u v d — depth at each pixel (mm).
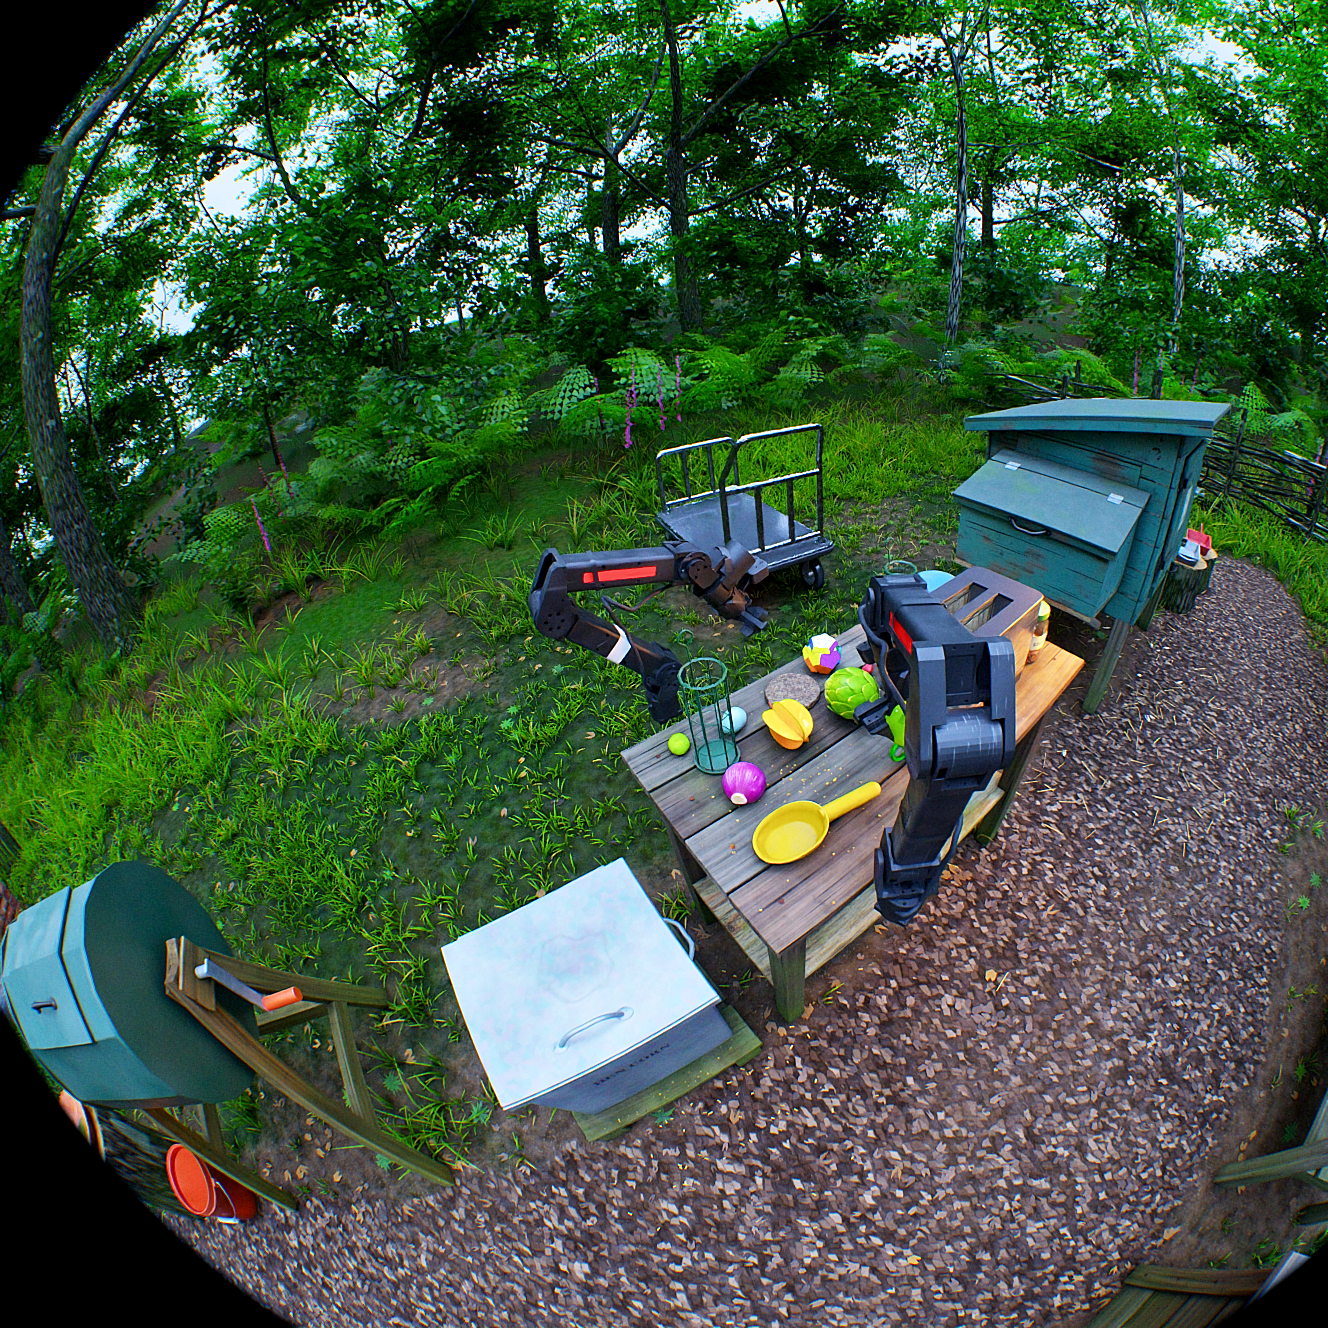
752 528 2832
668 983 684
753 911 627
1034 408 1807
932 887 535
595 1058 564
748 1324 286
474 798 1664
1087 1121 611
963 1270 352
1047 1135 617
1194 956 880
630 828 1564
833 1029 979
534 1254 404
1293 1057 440
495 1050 552
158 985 251
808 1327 271
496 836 1524
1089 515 1332
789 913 621
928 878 575
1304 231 7495
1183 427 1092
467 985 647
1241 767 1380
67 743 1322
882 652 539
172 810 1349
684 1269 428
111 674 2219
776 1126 769
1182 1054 654
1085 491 1413
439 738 1937
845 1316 291
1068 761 1611
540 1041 579
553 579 702
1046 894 1204
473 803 1643
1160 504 1297
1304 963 662
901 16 5122
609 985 677
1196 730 1597
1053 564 1421
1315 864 912
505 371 4439
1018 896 1220
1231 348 6343
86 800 1035
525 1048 564
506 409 4327
